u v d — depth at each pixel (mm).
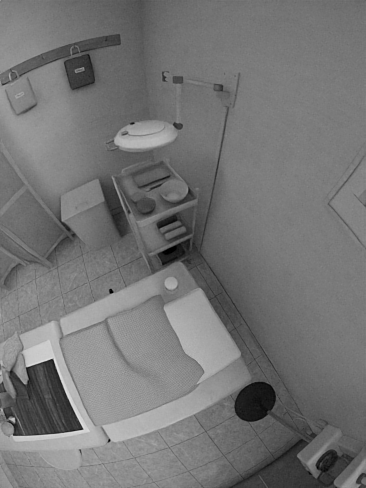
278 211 553
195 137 793
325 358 505
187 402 510
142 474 567
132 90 909
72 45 430
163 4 284
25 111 609
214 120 604
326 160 305
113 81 787
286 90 283
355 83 126
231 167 676
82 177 1304
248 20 186
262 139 460
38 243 1256
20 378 448
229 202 814
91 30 403
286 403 890
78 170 1229
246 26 207
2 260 1182
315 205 400
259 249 752
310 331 578
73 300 1363
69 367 537
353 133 202
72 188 1327
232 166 667
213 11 217
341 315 405
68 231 1671
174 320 630
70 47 435
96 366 553
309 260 496
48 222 1284
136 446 734
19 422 325
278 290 724
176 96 415
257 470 543
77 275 1490
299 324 642
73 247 1648
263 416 843
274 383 1005
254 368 1092
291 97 286
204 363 543
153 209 801
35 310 1274
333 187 310
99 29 418
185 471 603
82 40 437
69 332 636
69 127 902
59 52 426
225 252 1089
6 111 515
